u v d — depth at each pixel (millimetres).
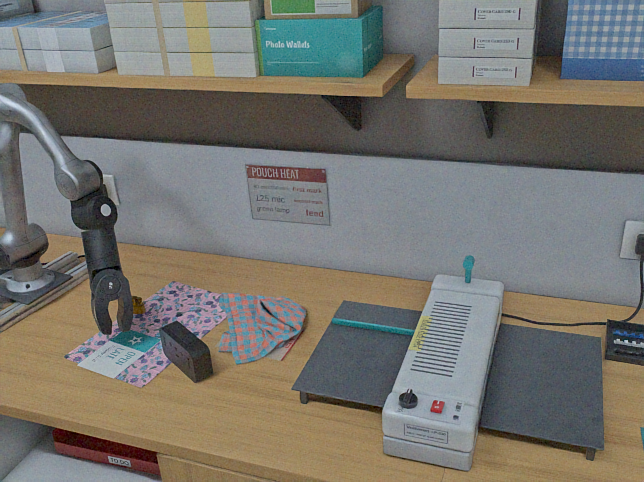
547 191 1355
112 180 1717
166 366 1310
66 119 1707
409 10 1299
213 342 1377
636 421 1108
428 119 1386
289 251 1642
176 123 1600
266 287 1563
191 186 1652
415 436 1020
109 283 1311
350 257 1590
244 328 1394
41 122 1284
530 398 1110
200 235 1714
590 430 1037
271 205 1597
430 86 1101
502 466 1038
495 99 1075
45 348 1391
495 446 1076
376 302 1478
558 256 1412
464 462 1014
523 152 1351
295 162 1521
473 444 1002
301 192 1552
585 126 1288
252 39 1192
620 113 1256
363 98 1413
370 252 1565
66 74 1340
